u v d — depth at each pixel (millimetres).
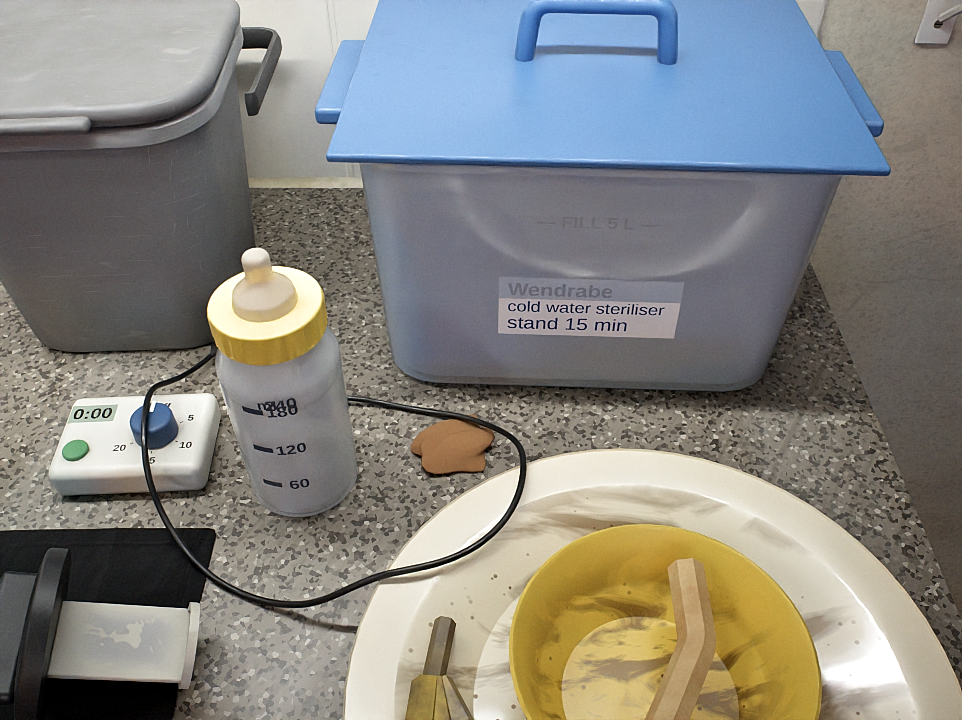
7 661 351
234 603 425
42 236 480
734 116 431
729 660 380
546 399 524
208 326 547
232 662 402
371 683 367
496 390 530
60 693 389
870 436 502
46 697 373
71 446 465
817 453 493
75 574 435
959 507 1003
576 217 434
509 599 411
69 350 550
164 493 473
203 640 410
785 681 352
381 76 463
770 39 498
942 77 633
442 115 432
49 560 357
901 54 622
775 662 361
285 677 397
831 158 402
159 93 426
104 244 487
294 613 421
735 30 506
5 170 447
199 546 448
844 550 414
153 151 445
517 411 517
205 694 391
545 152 406
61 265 497
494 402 523
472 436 493
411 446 495
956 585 1122
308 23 605
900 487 475
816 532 421
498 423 510
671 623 396
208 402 494
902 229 729
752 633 375
